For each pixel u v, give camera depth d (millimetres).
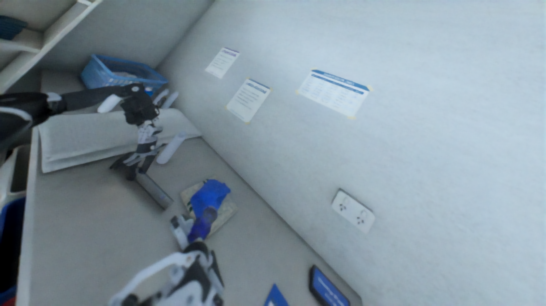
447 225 451
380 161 569
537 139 459
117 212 412
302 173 644
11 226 567
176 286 198
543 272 370
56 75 925
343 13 932
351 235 514
